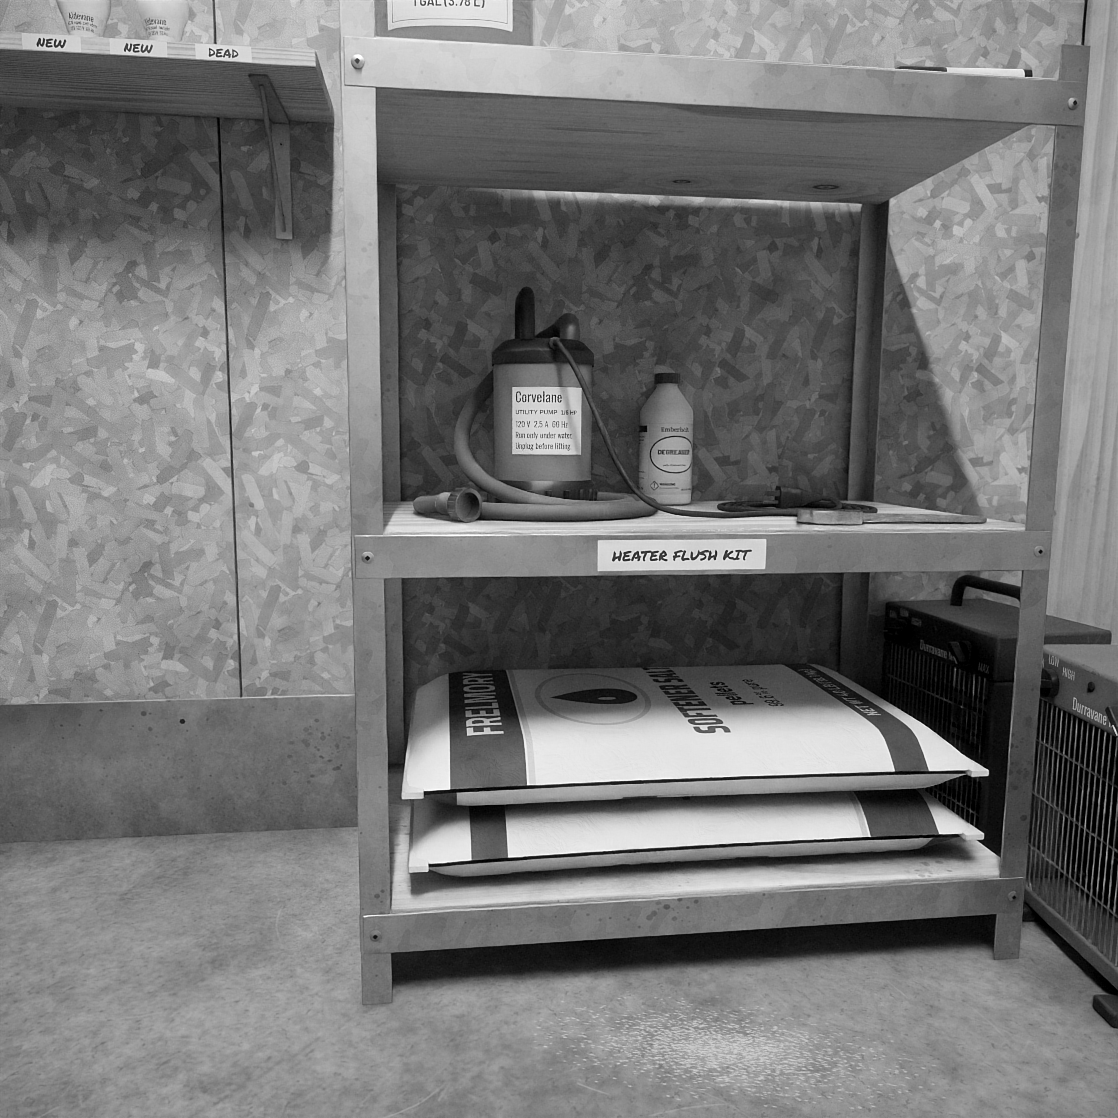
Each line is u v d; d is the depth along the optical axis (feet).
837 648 4.636
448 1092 2.634
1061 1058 2.798
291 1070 2.721
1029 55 4.364
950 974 3.235
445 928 3.034
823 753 3.252
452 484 4.280
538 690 3.808
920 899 3.248
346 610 4.293
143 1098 2.602
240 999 3.063
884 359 4.469
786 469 4.478
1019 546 3.118
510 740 3.197
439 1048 2.824
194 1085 2.655
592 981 3.179
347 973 3.216
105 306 3.988
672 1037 2.883
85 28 3.537
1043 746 3.499
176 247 3.993
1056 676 3.385
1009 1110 2.578
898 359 4.478
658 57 2.757
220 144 4.000
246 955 3.323
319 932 3.481
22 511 4.054
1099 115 4.286
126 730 4.231
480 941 3.055
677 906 3.131
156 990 3.109
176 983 3.150
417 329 4.168
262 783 4.344
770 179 3.893
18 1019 2.950
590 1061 2.769
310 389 4.142
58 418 4.023
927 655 4.191
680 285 4.294
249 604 4.232
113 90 3.637
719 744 3.244
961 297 4.477
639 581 4.457
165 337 4.036
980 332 4.513
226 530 4.177
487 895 3.107
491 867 3.123
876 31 4.257
